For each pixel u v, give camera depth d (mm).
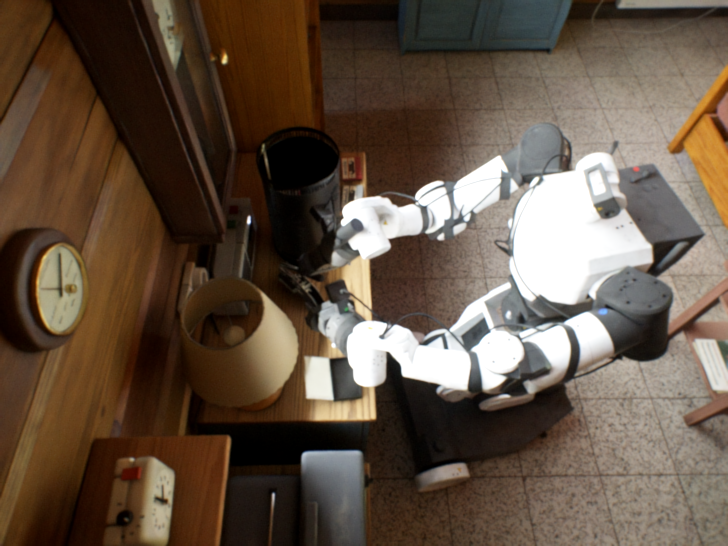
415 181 2780
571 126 3026
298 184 1471
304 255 1205
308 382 1242
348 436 1424
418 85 3212
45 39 685
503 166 1187
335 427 1342
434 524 1878
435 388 1573
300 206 1251
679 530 1881
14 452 614
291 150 1355
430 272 2465
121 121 856
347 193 1619
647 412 2112
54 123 686
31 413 641
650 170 1078
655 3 3428
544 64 3337
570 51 3413
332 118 3040
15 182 603
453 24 3170
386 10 3516
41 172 655
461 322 1491
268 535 1098
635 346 961
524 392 962
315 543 1036
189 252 1288
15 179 603
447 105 3114
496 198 1225
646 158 2891
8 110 607
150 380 1009
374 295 2392
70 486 716
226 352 905
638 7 3448
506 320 1414
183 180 978
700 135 2689
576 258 990
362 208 1093
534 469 1985
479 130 3000
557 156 1106
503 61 3350
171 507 716
